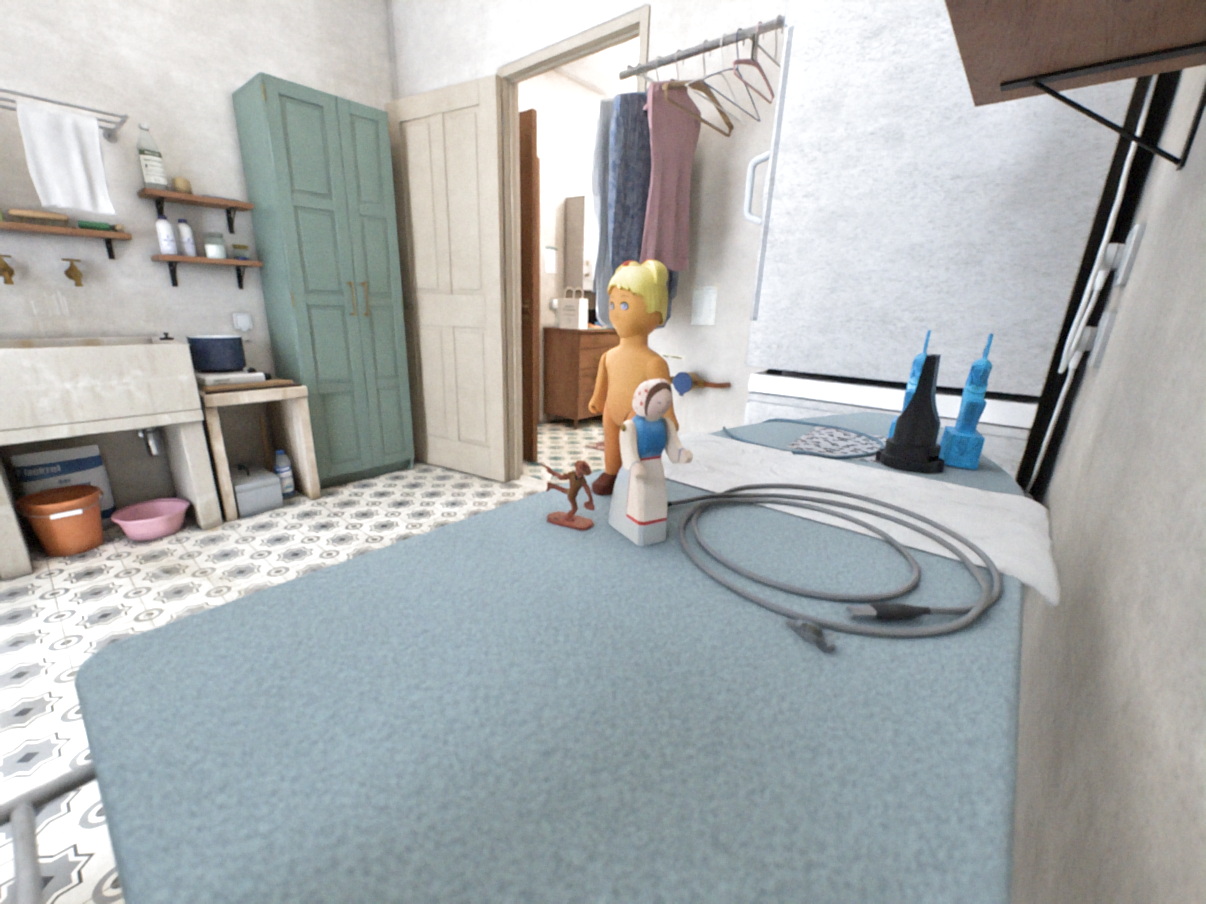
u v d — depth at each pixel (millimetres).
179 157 2354
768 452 614
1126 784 263
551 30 2202
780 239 1145
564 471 3275
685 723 215
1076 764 350
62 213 2117
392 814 174
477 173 2593
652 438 358
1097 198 815
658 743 205
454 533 386
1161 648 268
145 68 2209
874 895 154
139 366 1993
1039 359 900
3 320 2058
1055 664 495
